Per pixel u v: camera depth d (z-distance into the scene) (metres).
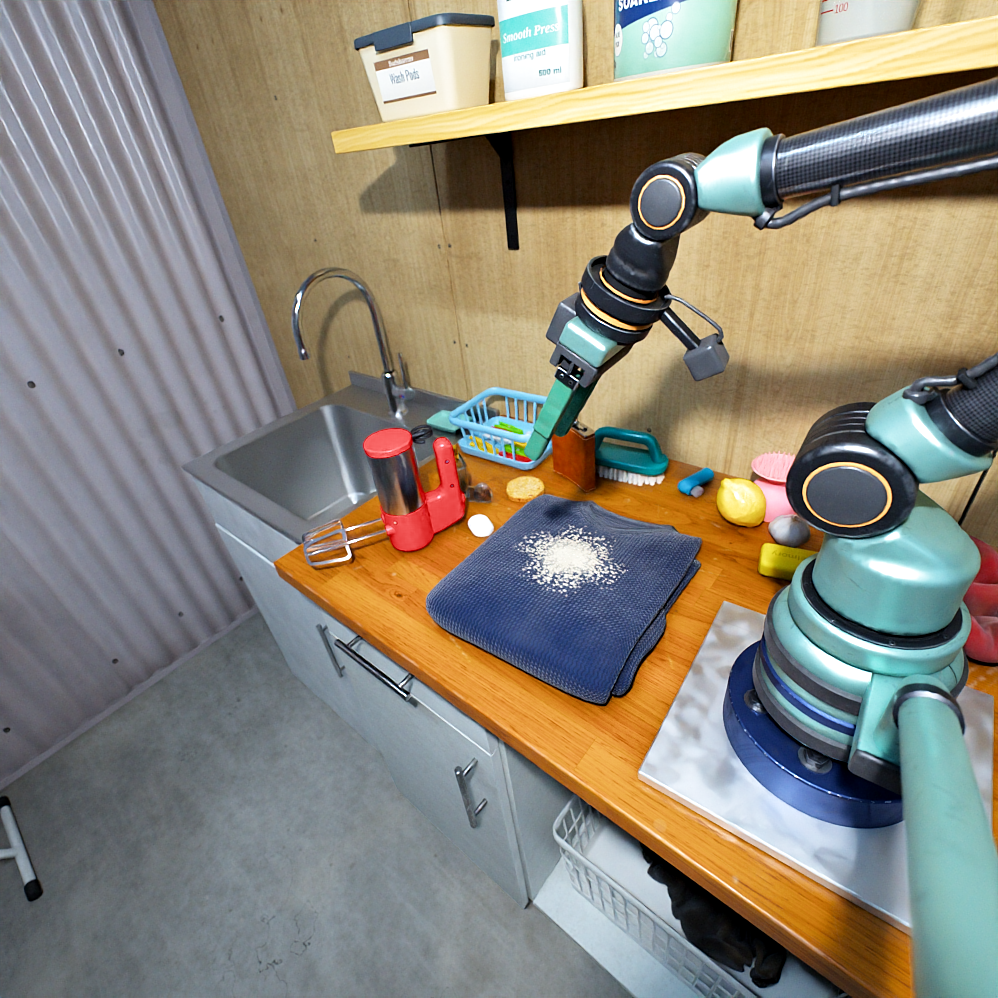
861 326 0.692
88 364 1.459
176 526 1.763
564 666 0.588
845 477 0.346
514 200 0.920
